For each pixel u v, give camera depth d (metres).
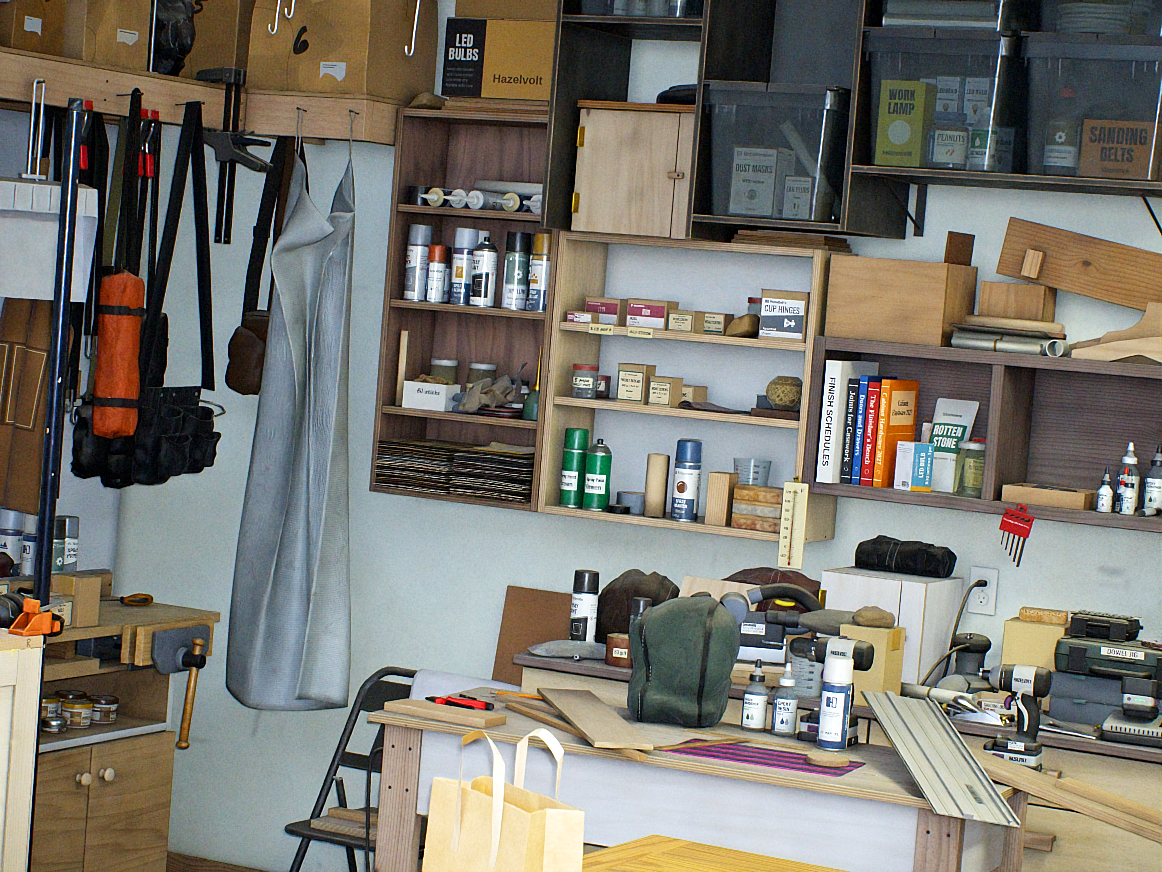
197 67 7.381
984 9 6.375
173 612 7.086
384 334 7.275
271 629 7.240
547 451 7.059
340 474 7.124
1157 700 6.113
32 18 6.492
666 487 6.990
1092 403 6.655
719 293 7.100
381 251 7.567
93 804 6.942
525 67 7.072
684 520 6.919
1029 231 6.635
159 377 7.277
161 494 7.915
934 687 6.666
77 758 6.865
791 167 6.729
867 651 6.041
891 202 6.763
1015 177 6.324
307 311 7.164
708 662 6.104
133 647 6.801
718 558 7.119
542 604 7.341
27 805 4.483
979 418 6.786
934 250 6.839
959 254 6.680
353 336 7.613
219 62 7.349
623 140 6.885
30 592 6.849
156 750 7.161
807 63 6.976
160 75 6.945
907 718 5.951
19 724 4.448
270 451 7.229
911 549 6.732
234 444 7.798
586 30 6.976
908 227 6.869
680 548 7.168
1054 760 6.148
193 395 7.158
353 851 6.973
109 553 7.964
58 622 4.510
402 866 6.005
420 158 7.337
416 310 7.396
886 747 6.095
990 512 6.521
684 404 6.915
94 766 6.931
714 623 6.127
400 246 7.290
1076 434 6.674
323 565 7.097
